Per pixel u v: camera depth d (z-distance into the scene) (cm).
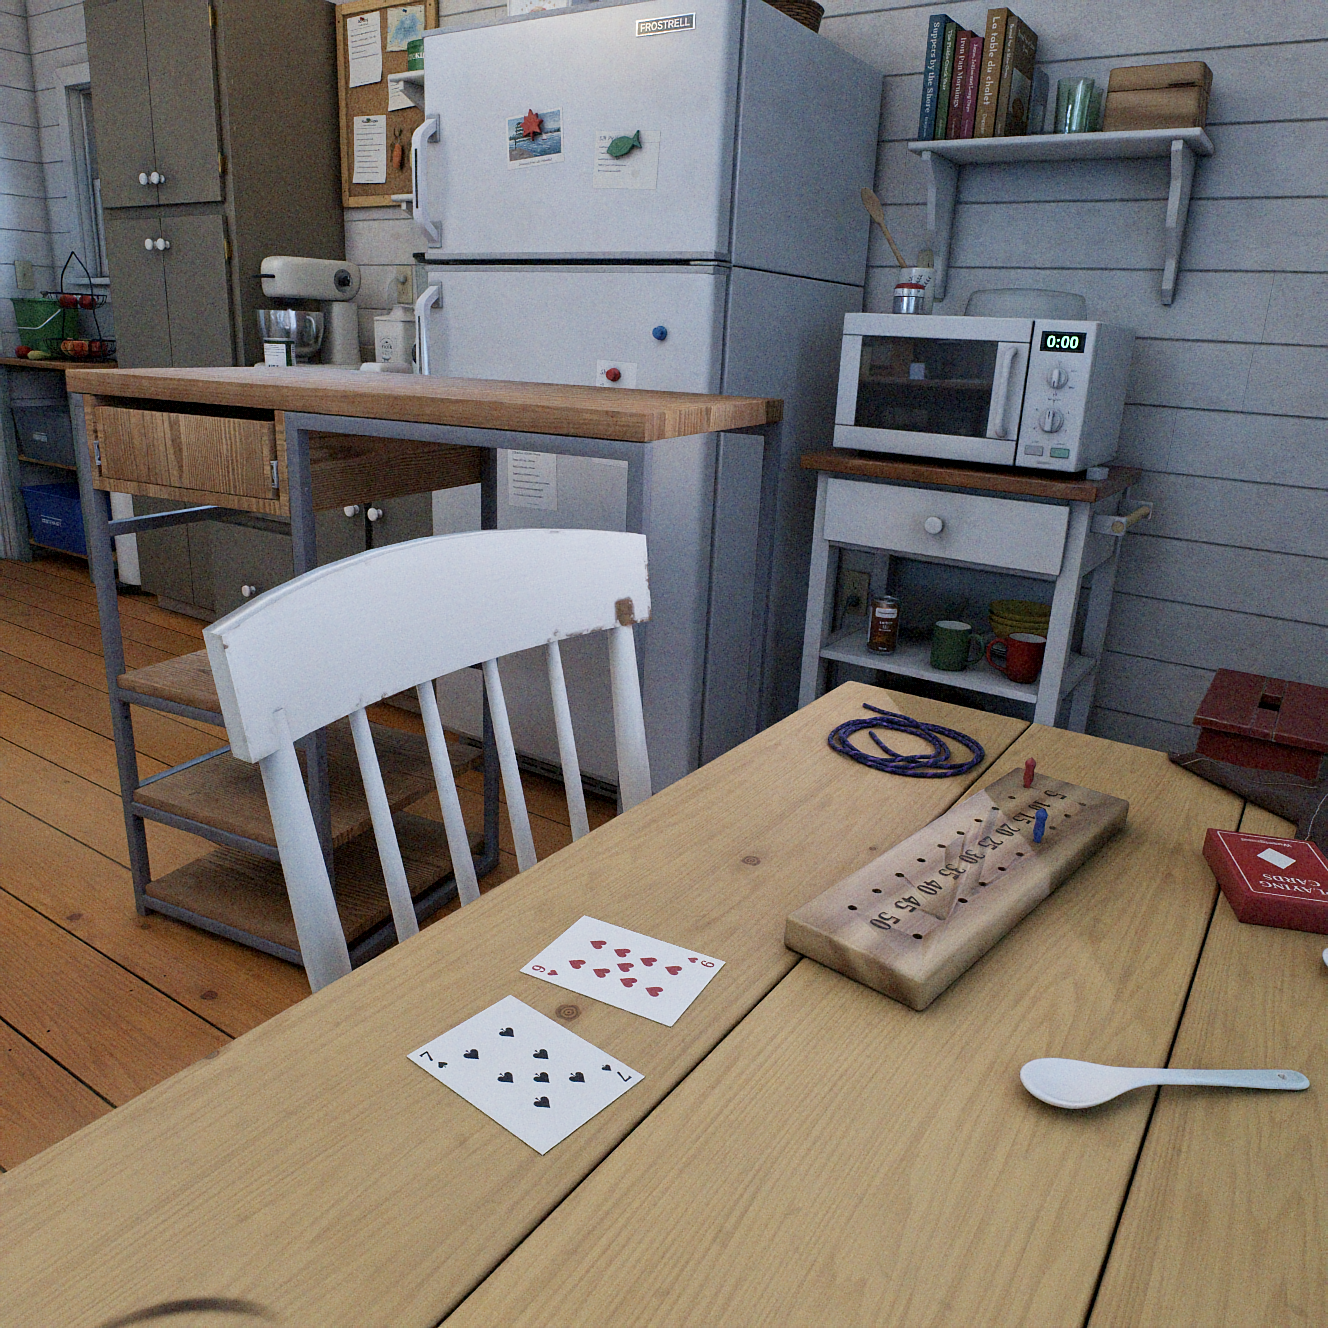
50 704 293.7
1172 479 225.7
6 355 441.2
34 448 431.8
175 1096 43.4
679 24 185.8
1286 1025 51.4
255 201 317.6
